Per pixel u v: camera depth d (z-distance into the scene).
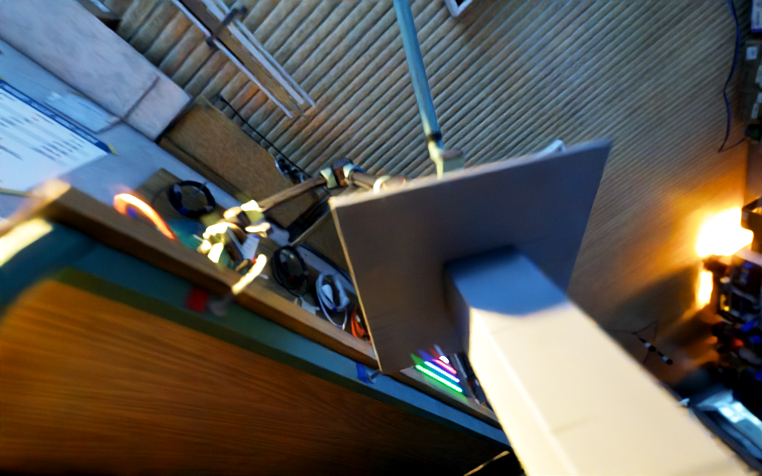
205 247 0.624
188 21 1.327
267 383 0.505
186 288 0.349
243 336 0.373
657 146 2.415
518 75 1.812
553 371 0.251
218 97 1.496
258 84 1.385
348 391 0.581
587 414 0.222
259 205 0.748
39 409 0.413
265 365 0.479
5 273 0.237
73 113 1.070
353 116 1.705
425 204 0.326
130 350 0.396
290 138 1.685
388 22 1.502
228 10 1.228
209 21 1.232
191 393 0.471
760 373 4.339
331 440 0.675
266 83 1.391
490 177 0.327
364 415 0.650
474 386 2.644
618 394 0.231
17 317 0.335
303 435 0.631
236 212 0.719
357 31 1.490
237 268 0.948
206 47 1.385
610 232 2.877
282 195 0.774
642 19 1.822
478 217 0.355
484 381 0.334
